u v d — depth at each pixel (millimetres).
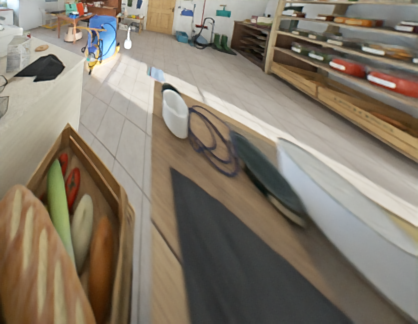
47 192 451
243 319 228
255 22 1852
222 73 1579
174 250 248
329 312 245
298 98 1385
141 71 1484
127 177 731
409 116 1177
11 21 2554
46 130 549
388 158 1072
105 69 1489
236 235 263
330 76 1500
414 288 253
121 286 402
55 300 332
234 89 1346
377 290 267
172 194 282
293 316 236
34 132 498
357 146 1089
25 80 556
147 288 577
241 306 232
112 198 455
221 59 1920
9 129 415
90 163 503
